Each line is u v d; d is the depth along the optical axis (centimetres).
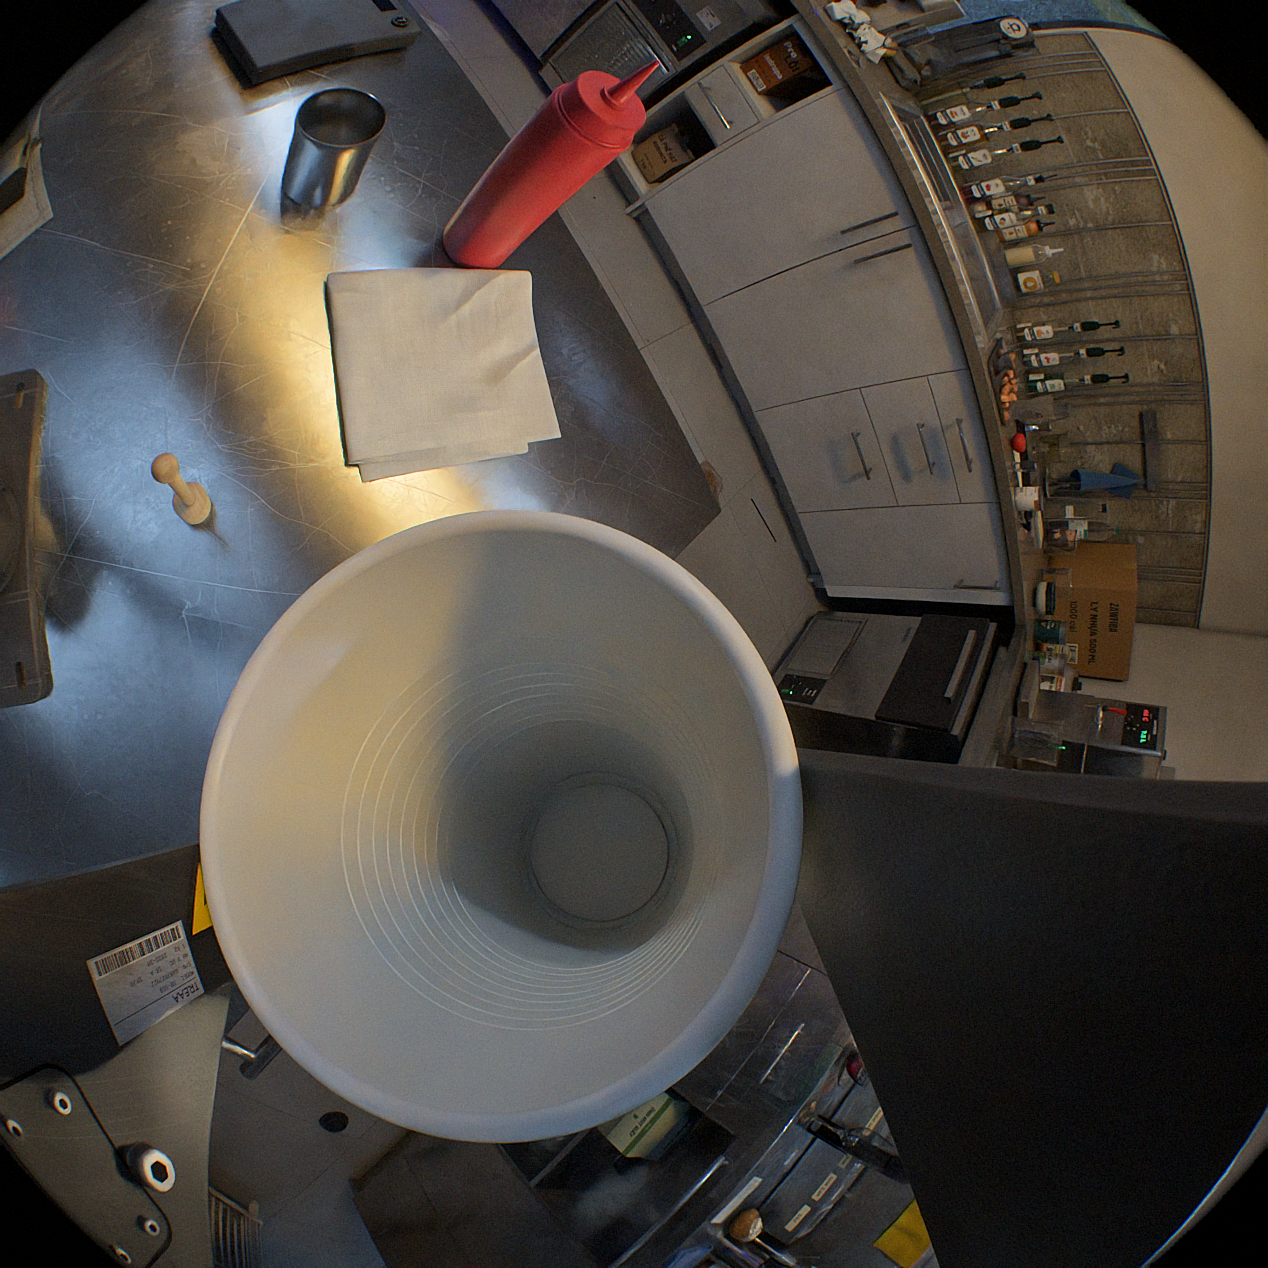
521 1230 78.3
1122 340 119.5
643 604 7.4
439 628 9.0
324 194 22.6
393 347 28.9
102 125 10.2
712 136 105.8
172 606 22.8
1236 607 136.0
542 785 15.9
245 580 25.6
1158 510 147.6
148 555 21.6
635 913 14.8
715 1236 74.0
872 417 143.9
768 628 200.3
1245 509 113.7
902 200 91.4
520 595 8.6
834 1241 81.1
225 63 14.4
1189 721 137.1
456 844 12.3
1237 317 76.6
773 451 178.3
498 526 7.3
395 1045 5.4
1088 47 44.0
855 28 67.4
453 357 31.6
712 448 173.0
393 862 9.6
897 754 159.1
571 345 37.7
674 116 113.5
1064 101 70.7
